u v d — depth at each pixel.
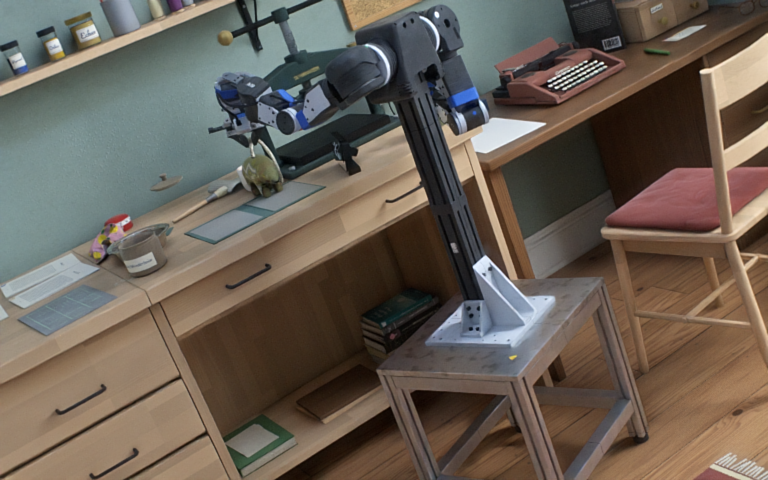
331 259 3.258
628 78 3.034
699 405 2.671
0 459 2.191
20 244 2.838
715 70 2.321
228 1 2.837
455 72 2.317
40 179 2.842
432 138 2.277
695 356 2.898
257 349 3.170
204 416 2.412
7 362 2.134
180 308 2.348
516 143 2.815
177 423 2.380
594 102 2.922
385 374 2.425
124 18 2.763
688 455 2.493
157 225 2.596
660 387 2.814
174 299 2.338
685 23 3.429
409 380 2.387
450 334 2.449
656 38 3.376
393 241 3.328
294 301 3.212
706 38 3.148
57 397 2.234
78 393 2.256
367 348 3.227
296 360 3.242
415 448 2.492
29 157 2.820
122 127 2.937
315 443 2.883
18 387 2.190
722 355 2.854
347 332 3.321
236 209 2.634
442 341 2.429
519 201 3.676
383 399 2.984
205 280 2.370
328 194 2.466
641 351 2.880
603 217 3.862
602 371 3.000
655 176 3.575
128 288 2.320
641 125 3.512
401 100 2.247
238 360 3.143
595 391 2.646
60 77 2.834
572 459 2.646
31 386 2.204
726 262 3.364
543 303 2.428
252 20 3.090
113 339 2.280
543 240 3.728
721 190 2.427
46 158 2.843
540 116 2.986
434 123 2.277
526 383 2.199
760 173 2.679
